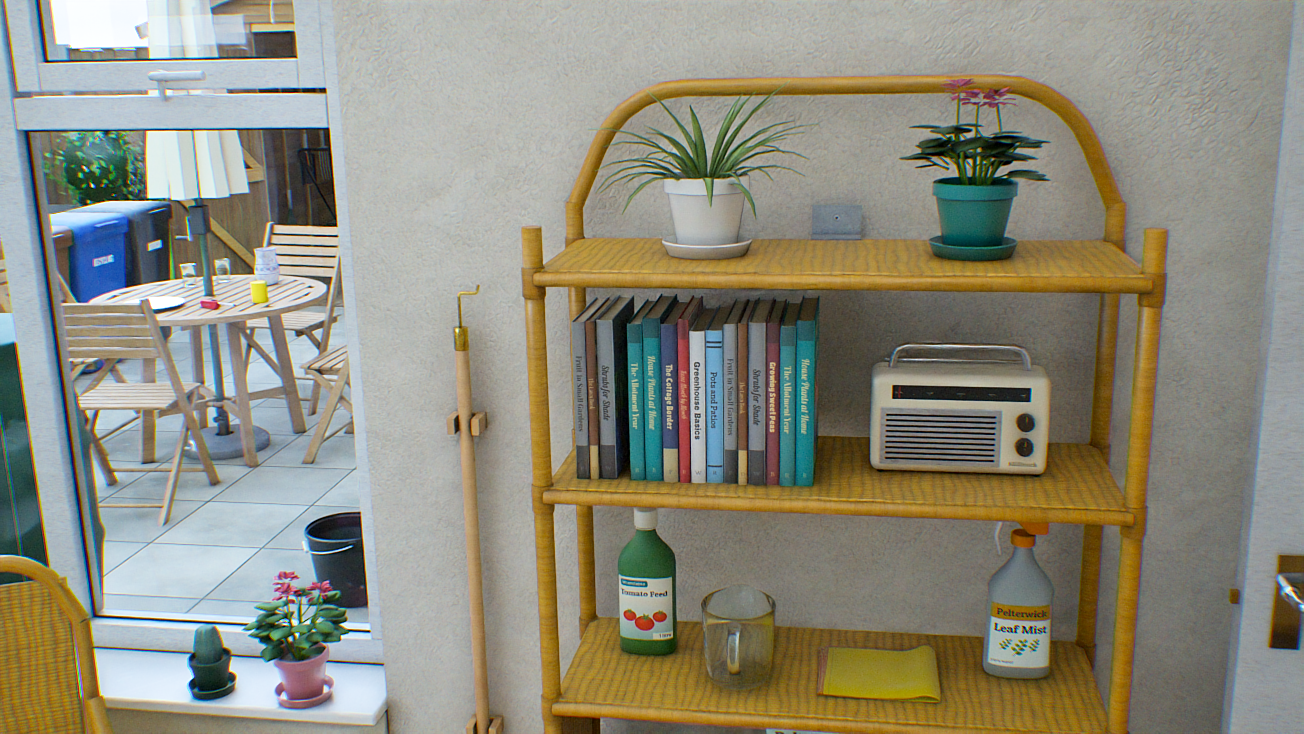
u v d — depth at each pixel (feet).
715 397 6.187
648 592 6.910
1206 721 7.251
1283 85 6.361
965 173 6.056
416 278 7.336
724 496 6.141
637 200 7.020
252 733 8.216
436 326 7.390
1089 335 6.816
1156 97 6.468
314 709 7.952
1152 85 6.457
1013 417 6.212
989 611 6.656
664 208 7.007
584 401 6.290
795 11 6.640
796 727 6.349
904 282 5.717
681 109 6.859
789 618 7.497
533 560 7.666
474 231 7.211
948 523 7.200
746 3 6.669
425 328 7.404
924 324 6.941
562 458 7.472
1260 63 6.352
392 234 7.293
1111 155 6.571
